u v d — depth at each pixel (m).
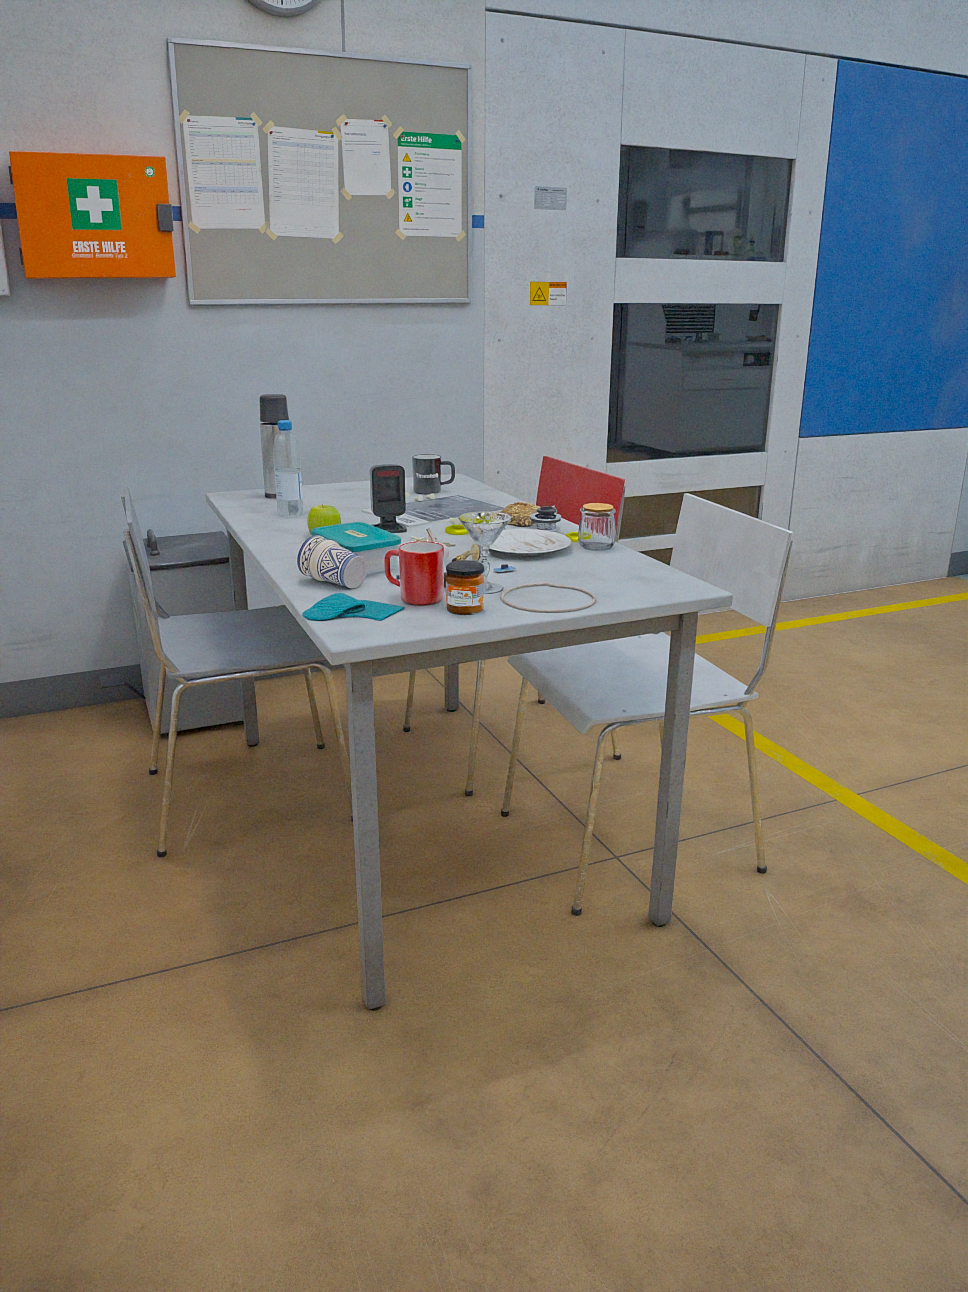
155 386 2.815
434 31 2.806
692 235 4.047
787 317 3.633
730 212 4.084
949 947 1.921
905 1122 1.509
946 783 2.571
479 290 3.116
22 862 2.200
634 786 2.558
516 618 1.589
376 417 3.115
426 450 3.220
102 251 2.533
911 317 3.876
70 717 2.954
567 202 3.142
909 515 4.226
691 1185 1.404
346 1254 1.299
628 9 3.015
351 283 2.933
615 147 3.146
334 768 2.649
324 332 2.962
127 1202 1.370
